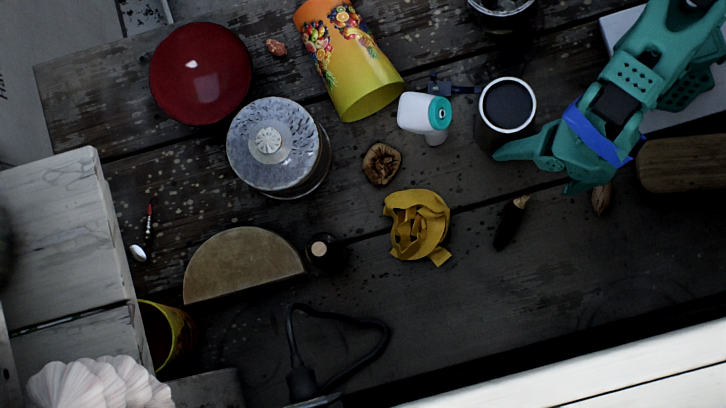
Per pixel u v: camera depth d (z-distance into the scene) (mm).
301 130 1152
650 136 1211
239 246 1217
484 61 1236
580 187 1089
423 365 1213
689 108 1192
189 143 1262
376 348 1213
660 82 958
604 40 1217
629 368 802
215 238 1221
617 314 1197
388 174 1229
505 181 1222
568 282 1206
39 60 1563
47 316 921
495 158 1104
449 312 1216
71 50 1725
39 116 1499
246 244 1217
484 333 1210
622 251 1203
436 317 1217
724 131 1203
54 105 1282
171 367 1241
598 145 995
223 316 1240
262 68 1261
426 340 1215
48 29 1641
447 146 1232
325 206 1240
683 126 1208
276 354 1231
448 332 1214
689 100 1176
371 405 1475
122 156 1277
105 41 1935
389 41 1249
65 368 640
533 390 807
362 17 1255
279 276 1209
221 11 1272
